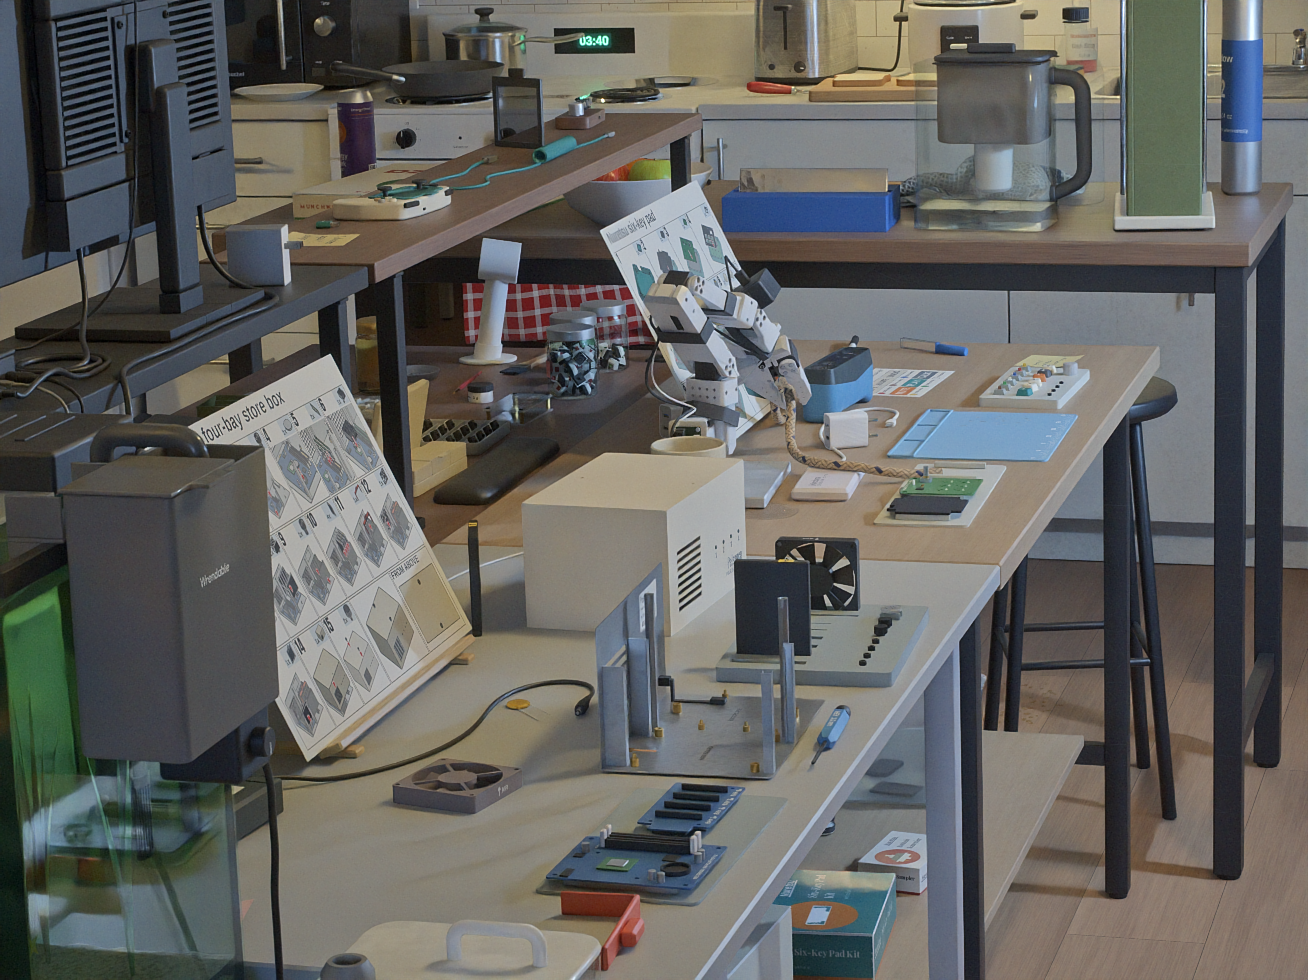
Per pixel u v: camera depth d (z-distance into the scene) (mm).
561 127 4488
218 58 3253
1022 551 3525
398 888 2518
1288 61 6680
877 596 3296
